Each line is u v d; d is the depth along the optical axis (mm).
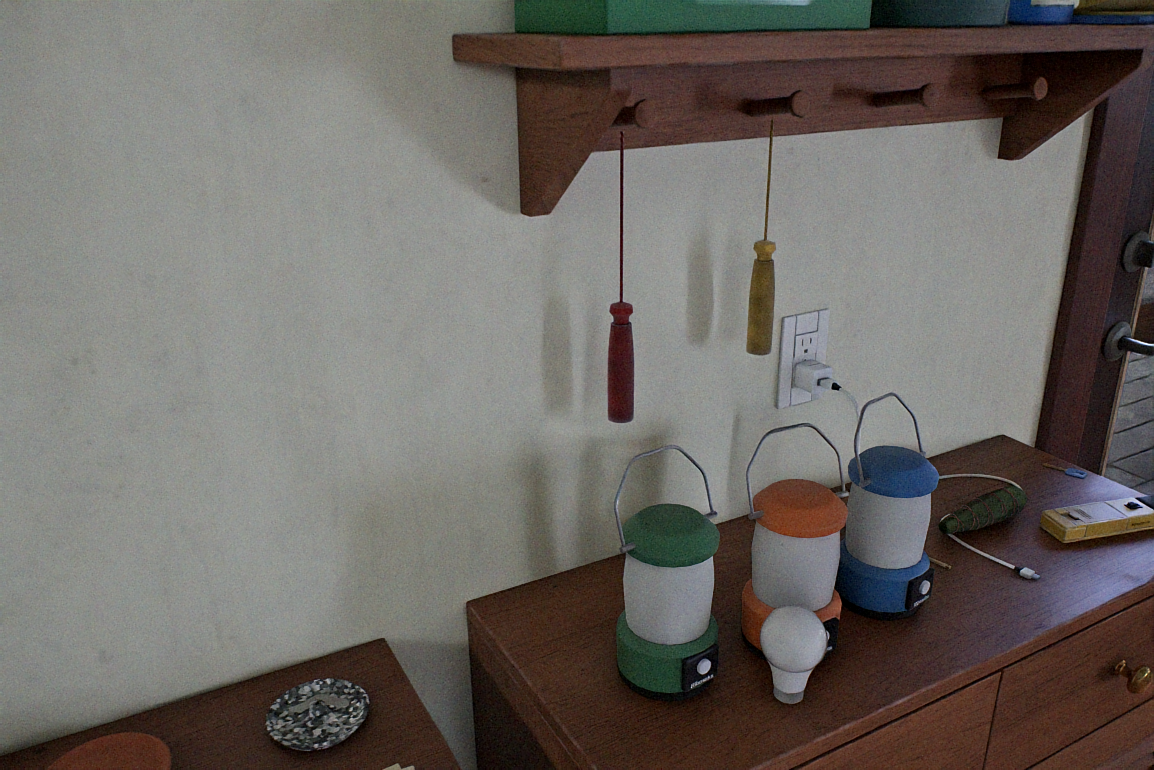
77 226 711
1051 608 971
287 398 834
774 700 848
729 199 999
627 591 839
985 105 1115
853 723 820
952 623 950
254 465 839
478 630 977
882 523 923
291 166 773
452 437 928
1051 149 1226
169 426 792
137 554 813
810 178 1044
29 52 661
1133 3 1016
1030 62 1115
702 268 1011
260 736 826
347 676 901
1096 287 1339
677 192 964
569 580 1032
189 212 747
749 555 1074
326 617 923
